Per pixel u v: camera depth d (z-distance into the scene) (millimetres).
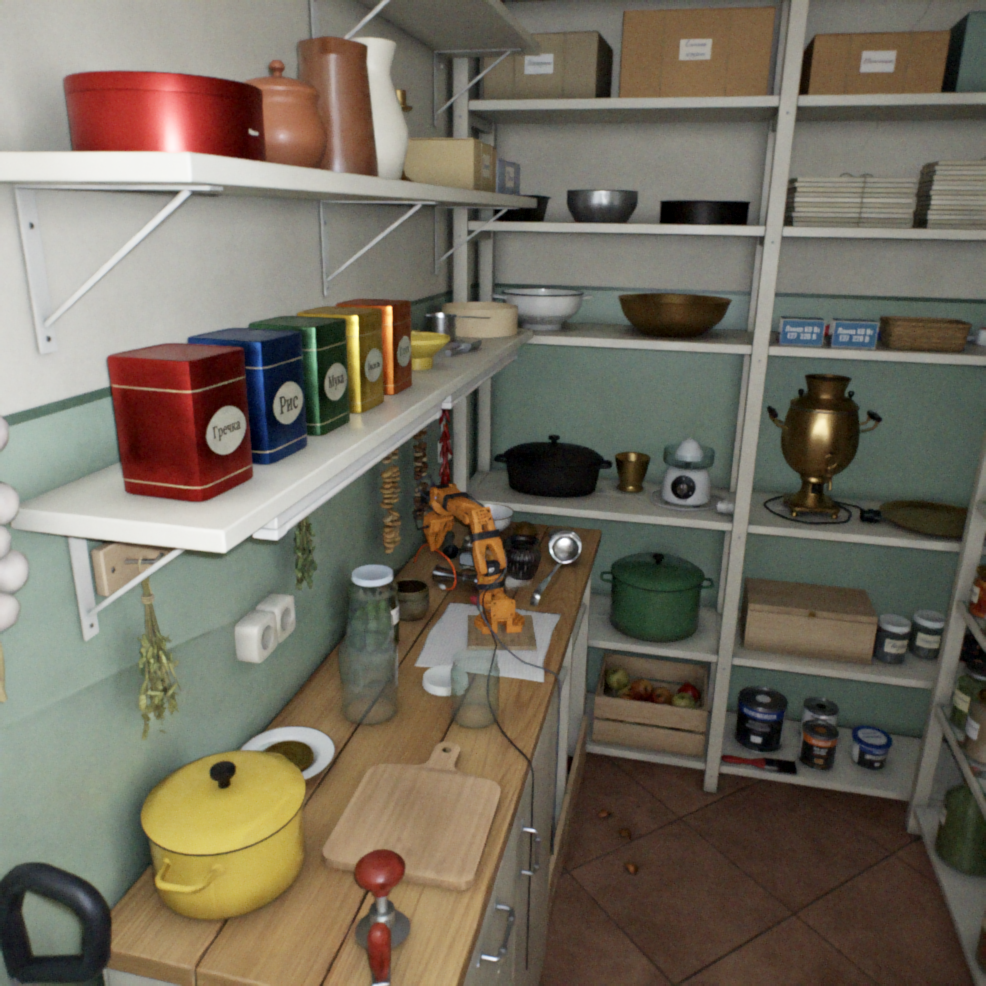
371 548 1914
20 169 737
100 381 982
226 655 1318
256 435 1003
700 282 2499
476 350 1910
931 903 2207
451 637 1790
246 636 1334
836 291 2420
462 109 2179
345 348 1192
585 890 2234
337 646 1748
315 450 1082
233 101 819
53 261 894
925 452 2496
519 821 1356
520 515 2858
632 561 2637
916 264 2352
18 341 857
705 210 2171
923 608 2637
